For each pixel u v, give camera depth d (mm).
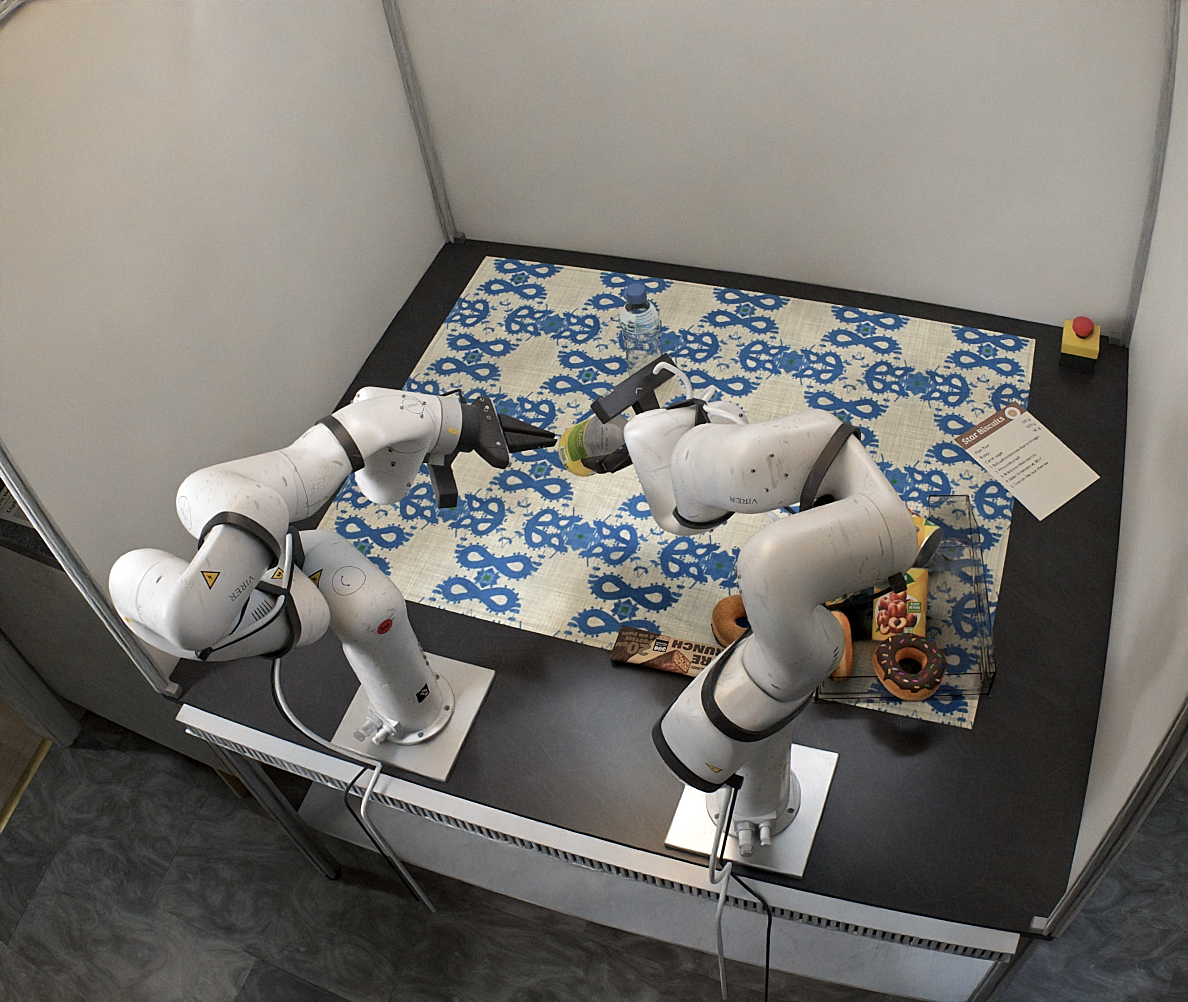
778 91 1847
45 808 2508
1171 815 2110
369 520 1913
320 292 1983
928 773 1483
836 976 1832
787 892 1410
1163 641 1123
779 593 998
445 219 2326
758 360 2027
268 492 1206
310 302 1961
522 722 1630
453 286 2279
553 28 1905
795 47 1768
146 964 2221
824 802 1471
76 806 2505
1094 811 1302
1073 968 1945
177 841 2422
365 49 1941
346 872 2334
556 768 1575
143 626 1242
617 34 1871
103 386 1510
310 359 1996
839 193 1961
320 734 1659
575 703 1639
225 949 2236
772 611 1001
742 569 1018
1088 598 1615
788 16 1728
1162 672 1089
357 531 1901
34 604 2062
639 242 2219
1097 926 1992
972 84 1691
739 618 1677
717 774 1177
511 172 2196
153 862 2391
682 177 2062
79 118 1344
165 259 1581
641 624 1709
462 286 2275
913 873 1394
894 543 1023
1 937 2274
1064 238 1839
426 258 2316
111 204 1446
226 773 2403
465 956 2181
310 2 1754
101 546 1562
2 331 1304
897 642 1510
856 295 2105
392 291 2216
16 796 2534
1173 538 1186
